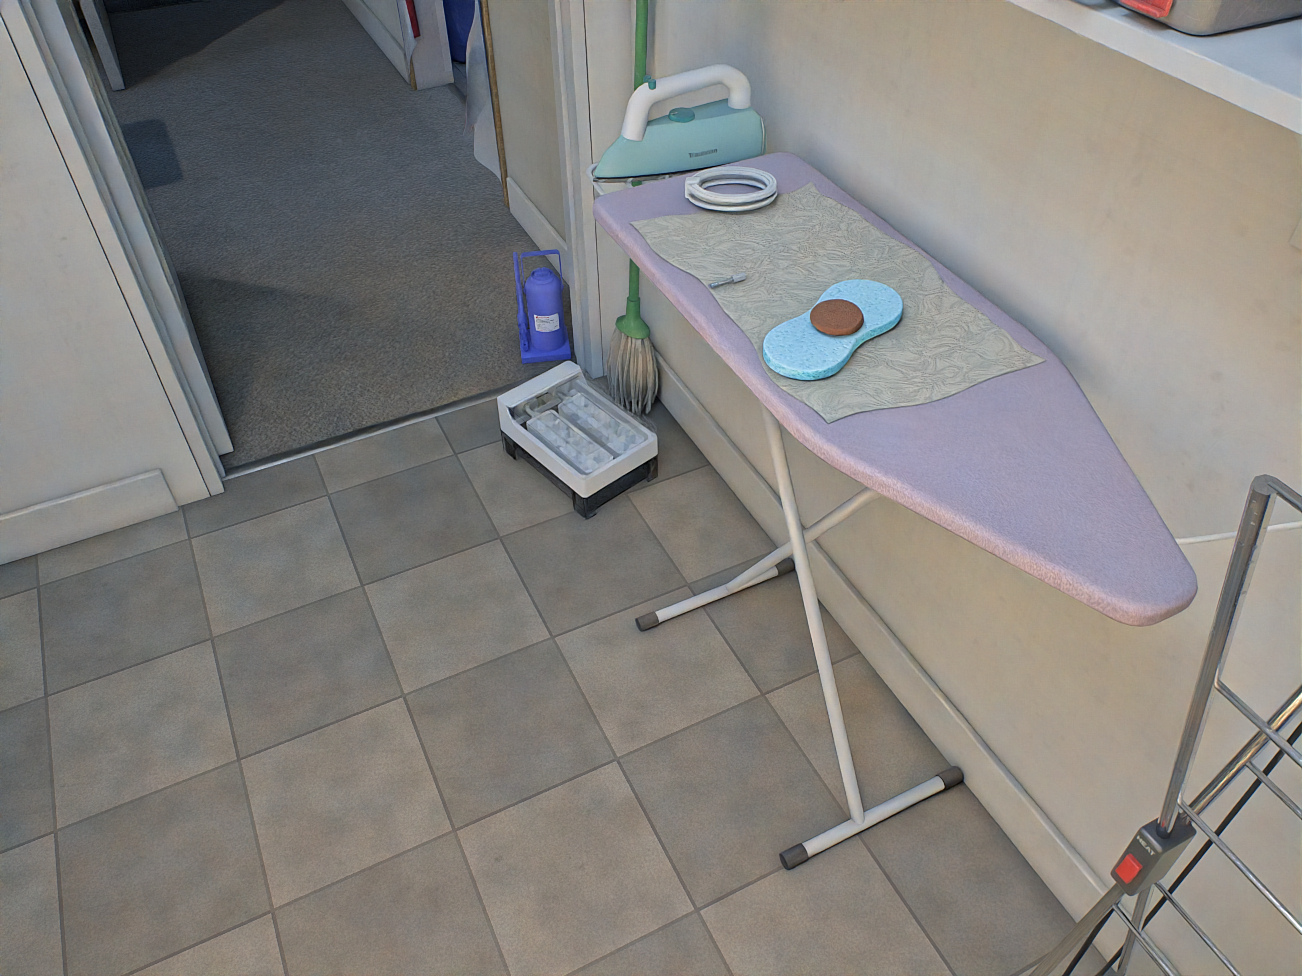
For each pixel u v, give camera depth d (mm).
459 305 2866
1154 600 942
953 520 1030
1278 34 758
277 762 1815
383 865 1674
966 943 1576
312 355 2700
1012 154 1224
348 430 2476
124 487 2179
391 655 1984
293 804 1755
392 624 2040
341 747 1836
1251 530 562
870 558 1858
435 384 2605
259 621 2048
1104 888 1515
